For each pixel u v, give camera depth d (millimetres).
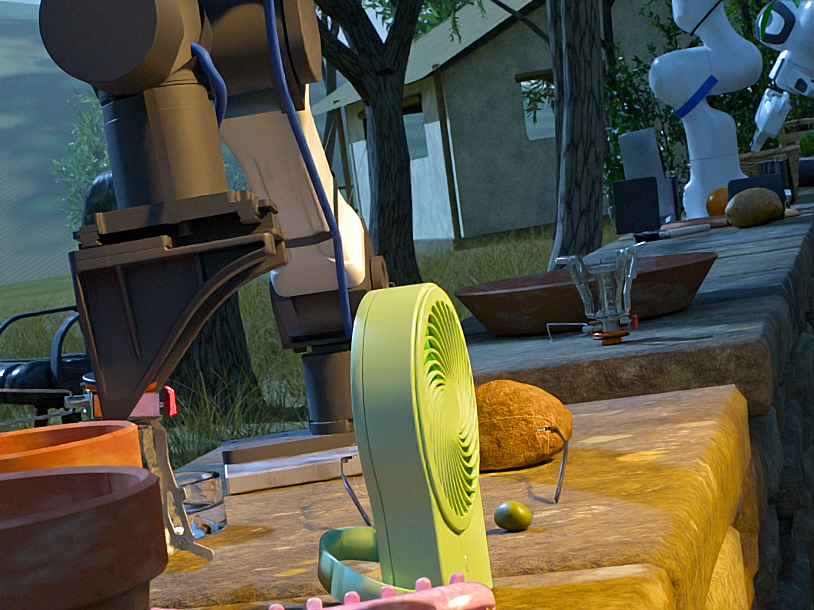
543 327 2460
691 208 5009
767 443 2326
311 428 1580
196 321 1124
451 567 947
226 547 1272
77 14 997
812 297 4372
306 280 1501
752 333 2109
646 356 2075
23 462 941
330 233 1457
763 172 5217
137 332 1071
